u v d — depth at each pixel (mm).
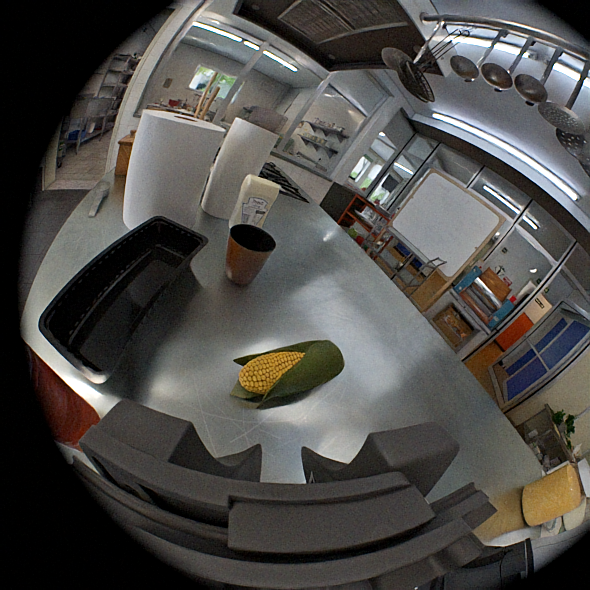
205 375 165
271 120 4050
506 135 1505
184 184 218
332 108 3032
